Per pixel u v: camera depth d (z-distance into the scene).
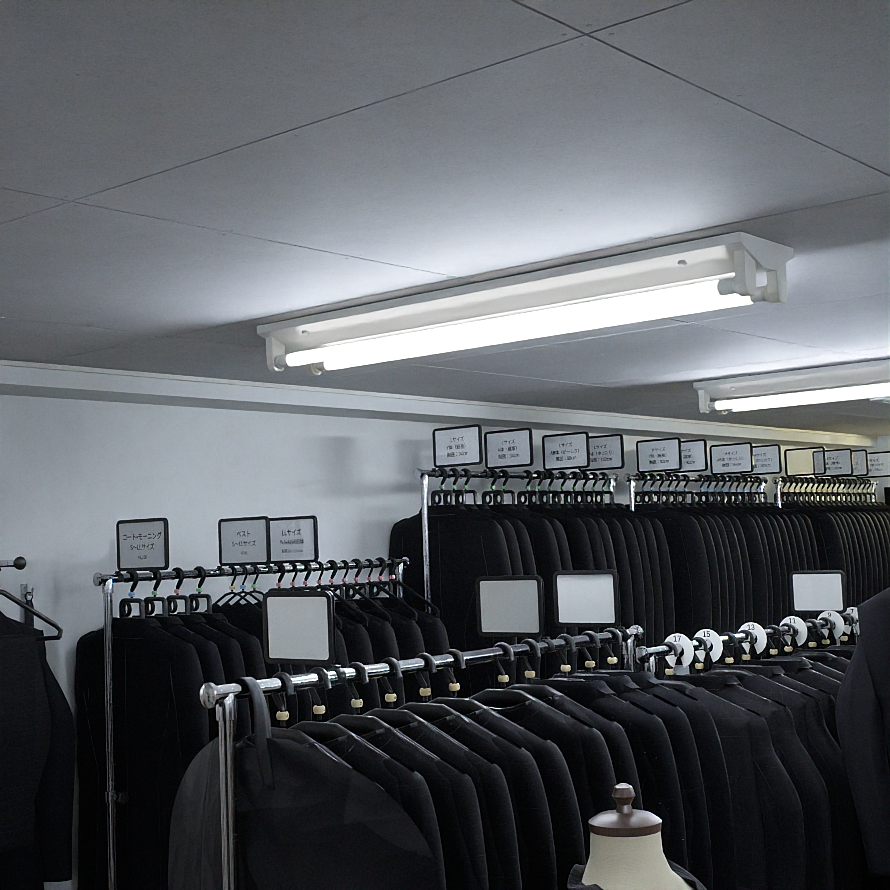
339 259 2.587
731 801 2.996
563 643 2.779
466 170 2.002
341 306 3.094
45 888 3.954
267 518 4.041
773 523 6.452
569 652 5.075
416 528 5.063
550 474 5.540
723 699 3.055
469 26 1.443
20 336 3.335
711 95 1.702
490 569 4.832
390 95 1.654
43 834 3.747
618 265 2.638
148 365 3.936
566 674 2.795
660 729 2.636
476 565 4.872
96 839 3.951
